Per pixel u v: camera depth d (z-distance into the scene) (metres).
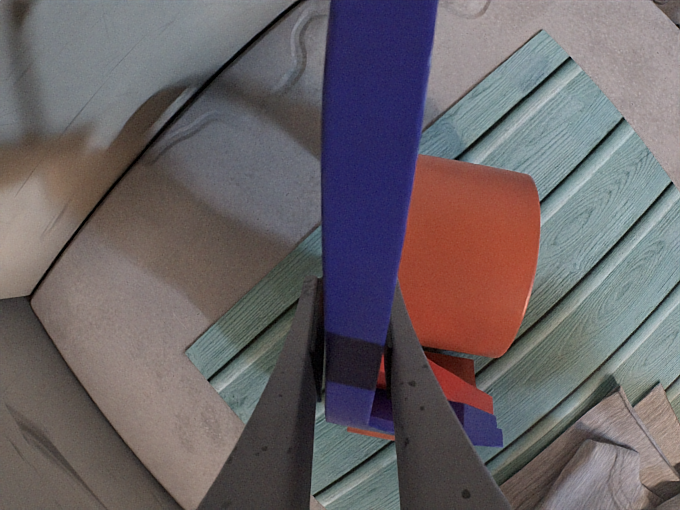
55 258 0.256
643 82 0.192
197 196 0.233
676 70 0.188
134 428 0.246
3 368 0.208
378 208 0.059
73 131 0.181
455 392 0.146
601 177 0.199
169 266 0.237
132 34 0.160
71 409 0.235
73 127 0.179
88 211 0.247
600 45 0.195
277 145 0.225
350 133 0.051
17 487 0.166
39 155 0.174
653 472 0.192
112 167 0.232
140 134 0.228
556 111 0.201
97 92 0.174
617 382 0.201
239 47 0.227
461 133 0.209
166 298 0.238
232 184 0.229
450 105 0.210
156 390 0.242
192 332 0.236
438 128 0.211
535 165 0.204
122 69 0.174
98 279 0.245
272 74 0.223
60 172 0.197
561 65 0.199
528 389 0.209
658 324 0.196
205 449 0.239
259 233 0.228
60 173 0.198
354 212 0.060
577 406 0.205
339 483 0.227
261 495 0.059
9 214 0.186
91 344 0.248
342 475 0.226
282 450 0.067
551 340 0.206
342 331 0.084
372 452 0.223
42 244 0.232
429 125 0.212
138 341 0.242
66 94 0.159
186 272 0.235
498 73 0.205
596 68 0.196
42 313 0.254
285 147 0.224
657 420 0.195
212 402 0.237
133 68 0.179
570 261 0.203
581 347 0.204
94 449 0.228
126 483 0.229
